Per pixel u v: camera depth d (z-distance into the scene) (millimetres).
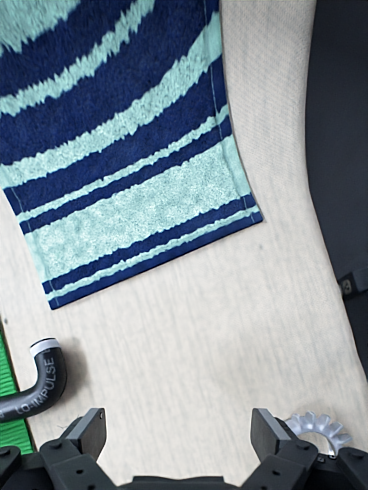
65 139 243
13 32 244
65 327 249
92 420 131
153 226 238
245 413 239
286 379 236
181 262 241
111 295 246
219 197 234
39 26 242
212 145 234
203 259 240
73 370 249
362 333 745
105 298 246
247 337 238
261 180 235
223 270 239
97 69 240
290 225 234
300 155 234
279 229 235
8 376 250
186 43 235
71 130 242
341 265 746
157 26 236
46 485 104
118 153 240
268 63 235
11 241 252
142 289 244
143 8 237
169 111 236
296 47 234
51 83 243
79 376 249
